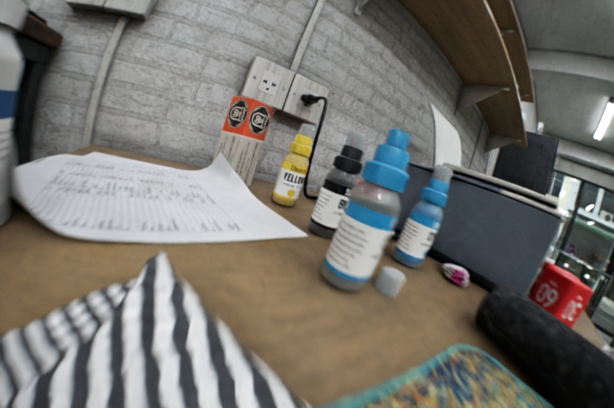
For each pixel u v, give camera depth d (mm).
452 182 273
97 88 240
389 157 129
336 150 529
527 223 176
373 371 77
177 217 161
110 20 209
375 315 122
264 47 366
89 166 175
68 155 174
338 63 450
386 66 516
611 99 777
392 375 75
